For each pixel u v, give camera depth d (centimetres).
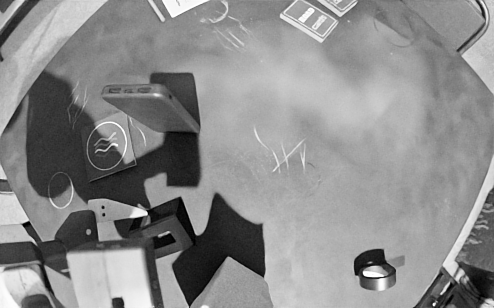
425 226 30.7
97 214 22.3
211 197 32.1
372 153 32.6
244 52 35.2
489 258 72.2
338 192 31.9
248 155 32.8
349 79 34.3
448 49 35.4
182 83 34.6
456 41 39.7
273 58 35.0
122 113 33.7
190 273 30.5
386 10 36.5
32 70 115.7
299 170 32.4
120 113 33.7
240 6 36.7
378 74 34.4
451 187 31.5
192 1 36.9
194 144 33.2
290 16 34.9
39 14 124.2
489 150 32.2
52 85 35.4
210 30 36.0
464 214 30.7
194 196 32.1
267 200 31.9
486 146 32.4
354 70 34.6
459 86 34.1
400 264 30.0
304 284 30.1
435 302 84.3
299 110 33.7
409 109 33.5
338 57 34.9
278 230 31.3
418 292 29.1
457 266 93.9
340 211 31.5
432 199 31.3
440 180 31.7
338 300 29.5
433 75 34.4
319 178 32.2
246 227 31.4
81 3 122.5
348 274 30.1
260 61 34.9
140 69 35.2
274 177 32.3
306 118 33.5
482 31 33.8
